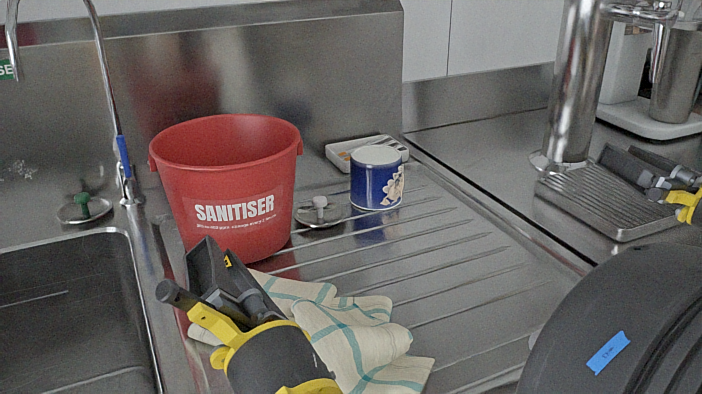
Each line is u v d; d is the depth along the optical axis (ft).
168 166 2.040
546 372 0.471
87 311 2.635
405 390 1.595
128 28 2.554
